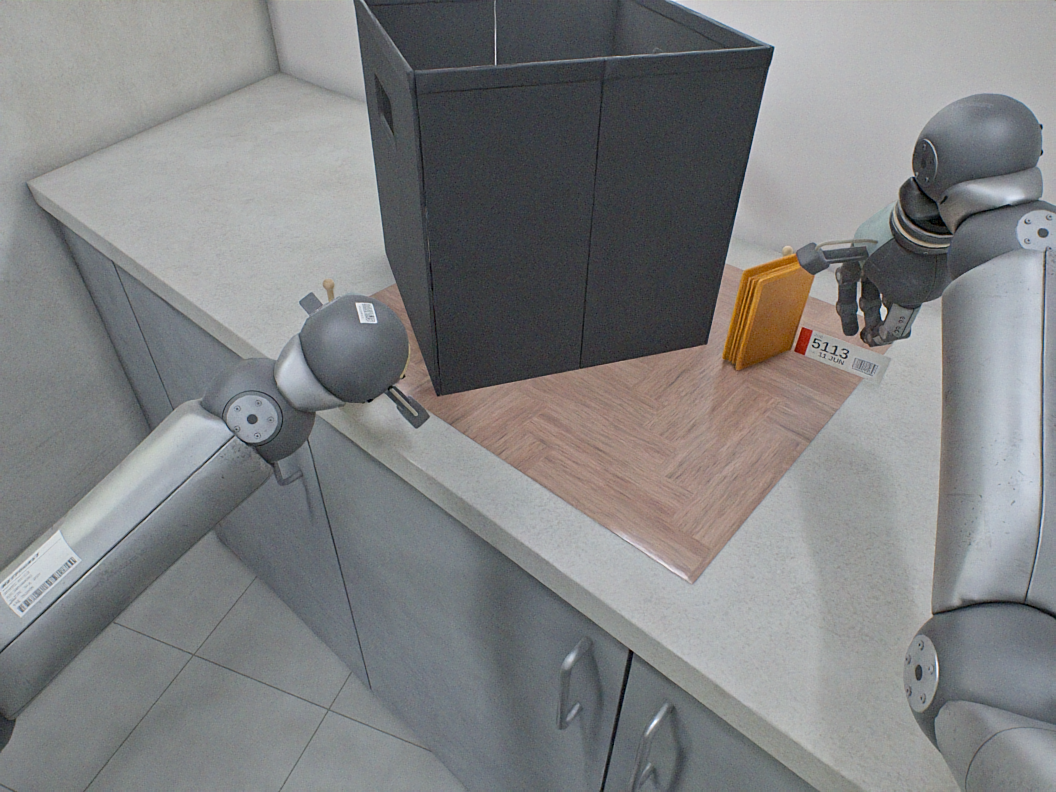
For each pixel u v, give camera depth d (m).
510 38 0.864
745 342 0.776
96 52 1.216
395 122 0.661
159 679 1.439
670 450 0.699
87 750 1.329
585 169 0.643
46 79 1.146
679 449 0.701
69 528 0.440
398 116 0.638
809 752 0.480
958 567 0.405
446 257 0.653
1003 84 0.754
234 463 0.456
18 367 1.219
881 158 0.870
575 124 0.613
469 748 1.078
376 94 0.750
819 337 0.803
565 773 0.859
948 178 0.480
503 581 0.718
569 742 0.804
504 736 0.944
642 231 0.707
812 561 0.601
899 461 0.697
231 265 0.960
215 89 1.483
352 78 1.484
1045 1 0.700
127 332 1.261
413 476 0.695
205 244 1.003
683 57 0.606
